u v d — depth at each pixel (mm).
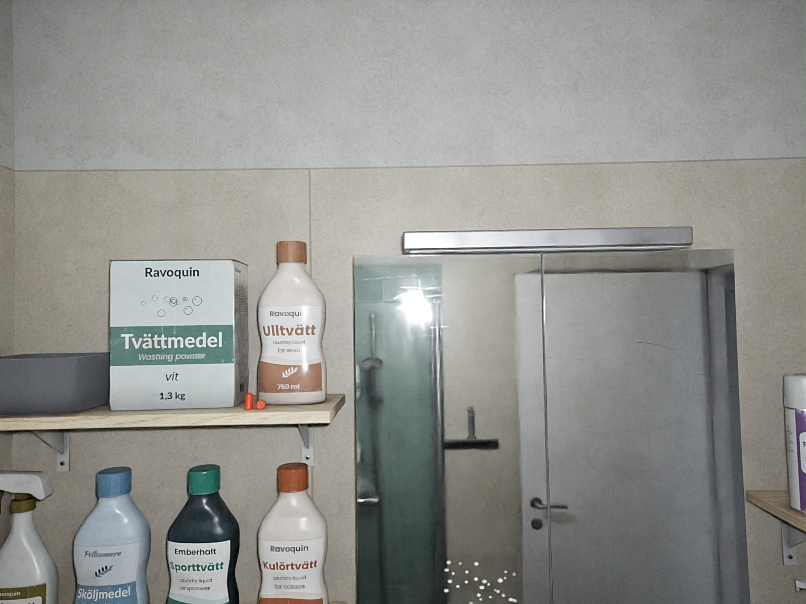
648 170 1043
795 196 1040
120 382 874
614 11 1053
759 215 1039
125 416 830
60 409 851
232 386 882
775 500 962
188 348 881
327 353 1034
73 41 1055
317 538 892
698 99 1047
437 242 852
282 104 1050
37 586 894
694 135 1045
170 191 1045
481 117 1048
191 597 885
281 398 892
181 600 886
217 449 1030
